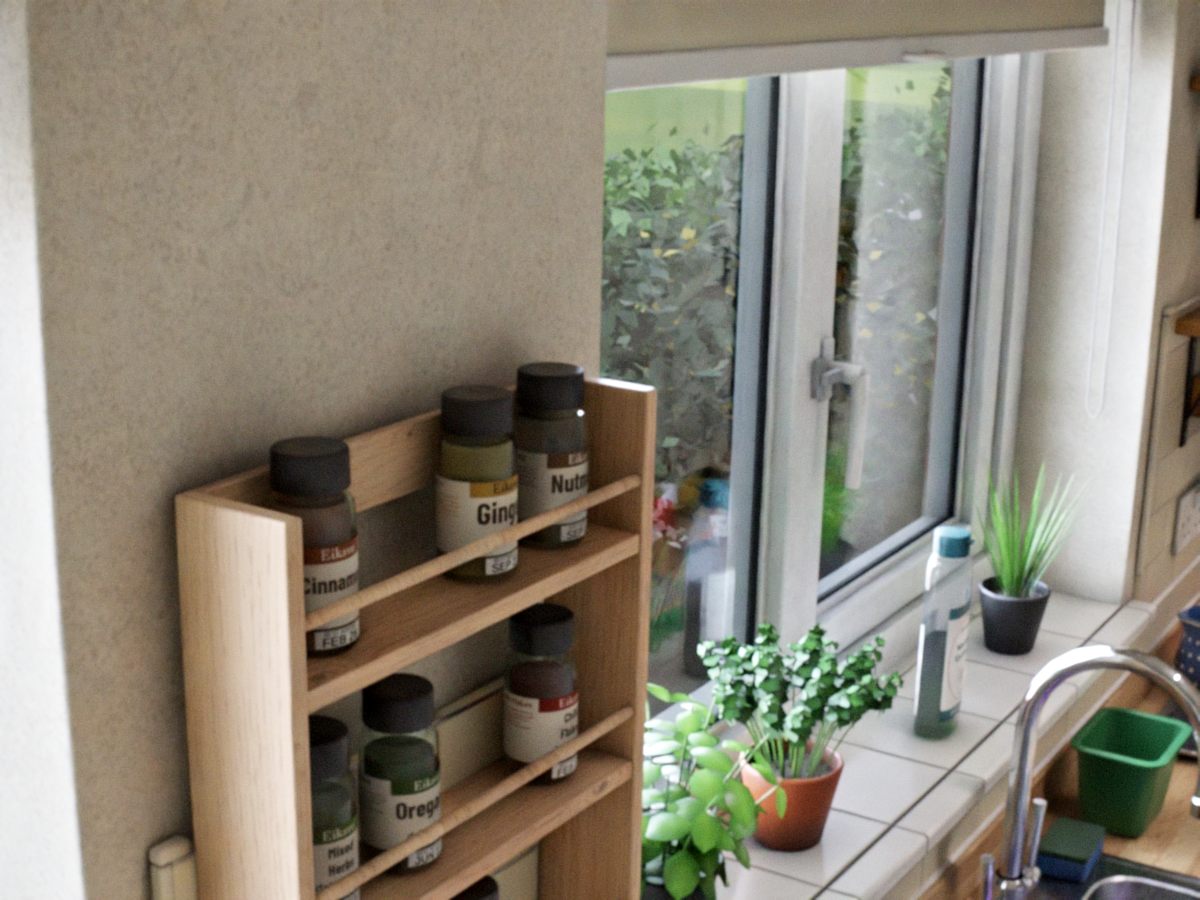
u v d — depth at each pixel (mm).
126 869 866
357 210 933
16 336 781
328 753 889
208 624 846
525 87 1038
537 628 1050
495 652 1110
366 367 961
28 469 795
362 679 871
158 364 832
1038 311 2337
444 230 997
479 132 1009
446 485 973
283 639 820
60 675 815
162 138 810
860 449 1856
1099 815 2082
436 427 992
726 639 1746
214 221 847
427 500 1026
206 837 883
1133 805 2052
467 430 962
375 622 927
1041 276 2324
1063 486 2369
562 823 1056
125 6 777
